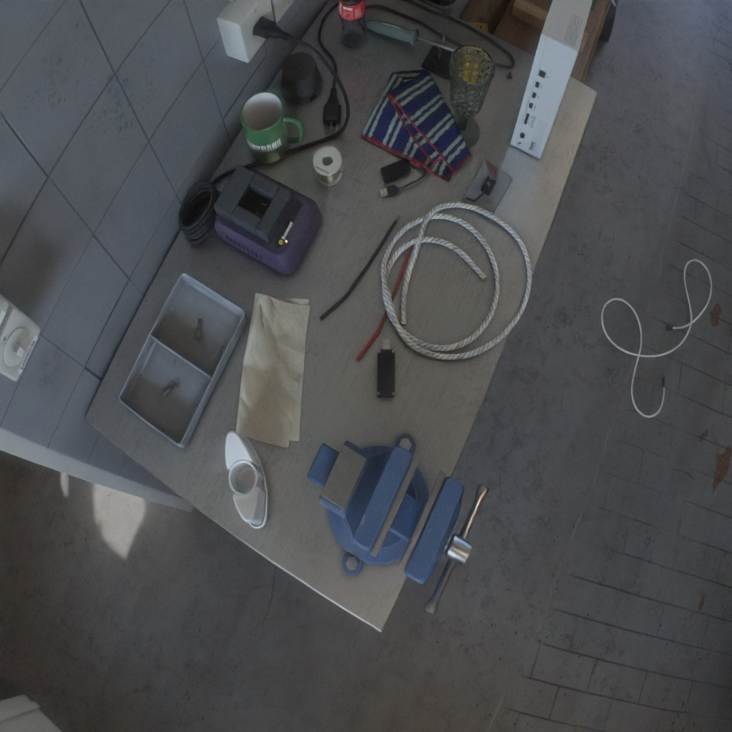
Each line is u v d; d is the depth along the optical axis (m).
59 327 0.805
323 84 1.097
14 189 0.603
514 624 1.664
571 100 1.089
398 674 1.634
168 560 1.714
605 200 1.994
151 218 0.939
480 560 1.712
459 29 1.132
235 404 0.949
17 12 0.482
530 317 1.890
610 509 1.740
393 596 0.877
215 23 0.854
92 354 0.923
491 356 0.965
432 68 1.100
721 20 2.258
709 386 1.828
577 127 1.073
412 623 1.670
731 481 1.748
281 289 0.995
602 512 1.738
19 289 0.683
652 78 2.141
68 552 1.714
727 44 2.218
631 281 1.919
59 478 1.772
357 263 1.005
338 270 1.002
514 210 1.028
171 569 1.708
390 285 0.995
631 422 1.804
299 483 0.919
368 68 1.106
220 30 0.875
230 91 0.999
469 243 1.013
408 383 0.956
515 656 1.640
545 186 1.040
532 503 1.750
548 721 1.586
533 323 1.885
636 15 2.232
